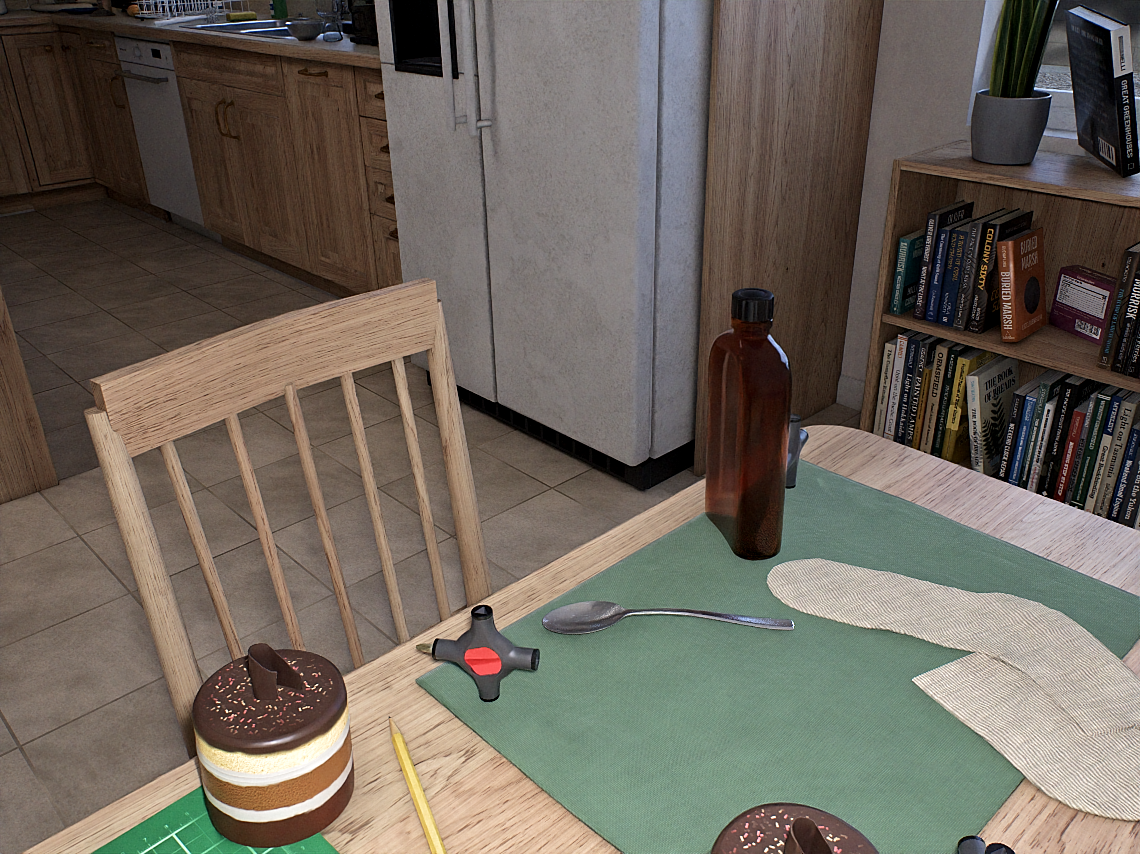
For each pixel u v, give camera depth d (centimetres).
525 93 213.1
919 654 69.0
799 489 89.3
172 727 168.7
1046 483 212.3
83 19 436.7
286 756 52.7
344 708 55.7
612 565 79.1
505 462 251.4
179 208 436.7
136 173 459.2
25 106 473.3
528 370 245.2
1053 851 54.4
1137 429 194.1
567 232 217.7
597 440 233.9
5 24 454.0
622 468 237.6
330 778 55.4
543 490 238.5
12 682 179.6
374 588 203.7
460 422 114.2
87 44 439.7
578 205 212.3
